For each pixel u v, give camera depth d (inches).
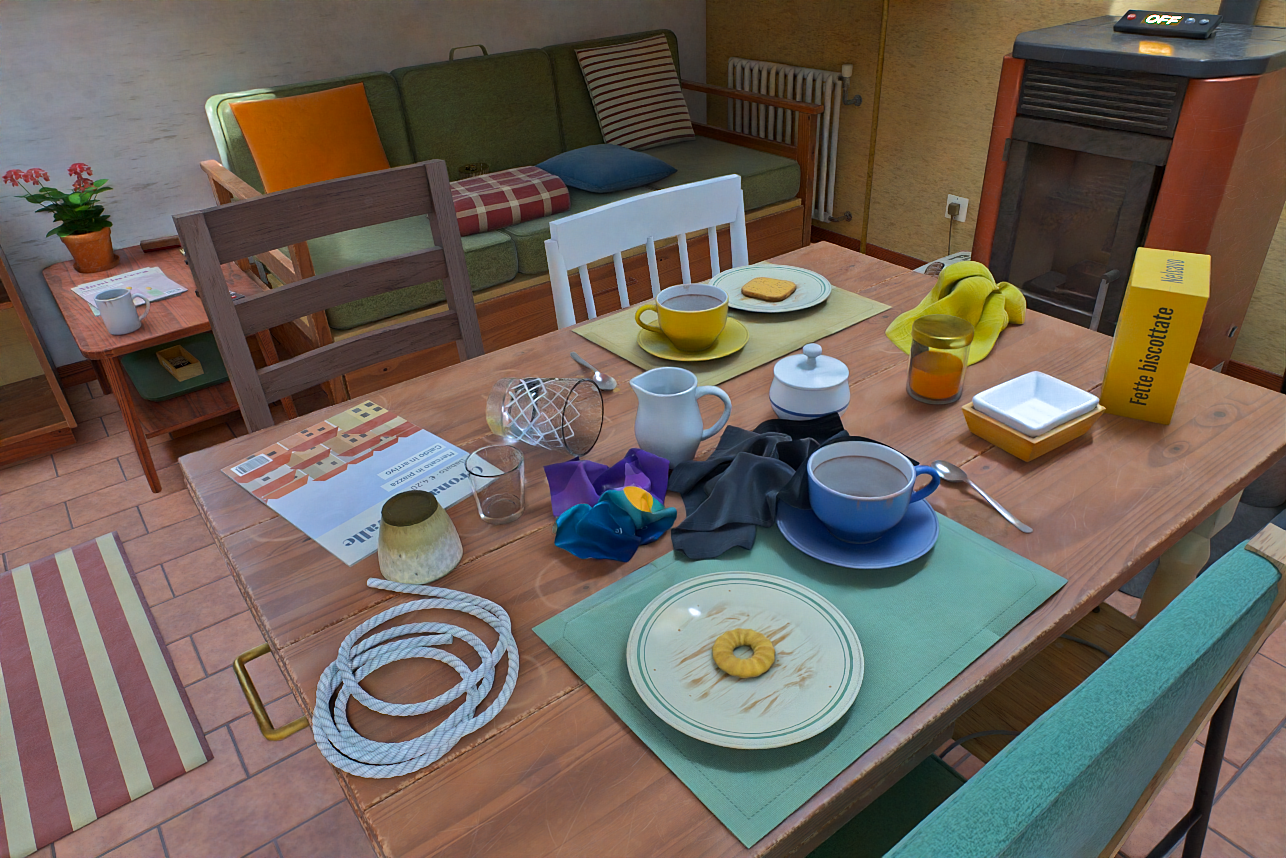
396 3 117.92
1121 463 36.97
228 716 65.26
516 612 30.88
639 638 28.33
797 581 31.25
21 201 102.16
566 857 22.91
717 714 25.93
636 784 24.69
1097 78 71.07
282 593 32.30
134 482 93.05
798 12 132.01
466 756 25.76
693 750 25.39
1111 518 33.87
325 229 52.33
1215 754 44.36
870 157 120.37
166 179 110.12
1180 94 66.59
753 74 138.12
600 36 137.98
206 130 110.57
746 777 24.56
